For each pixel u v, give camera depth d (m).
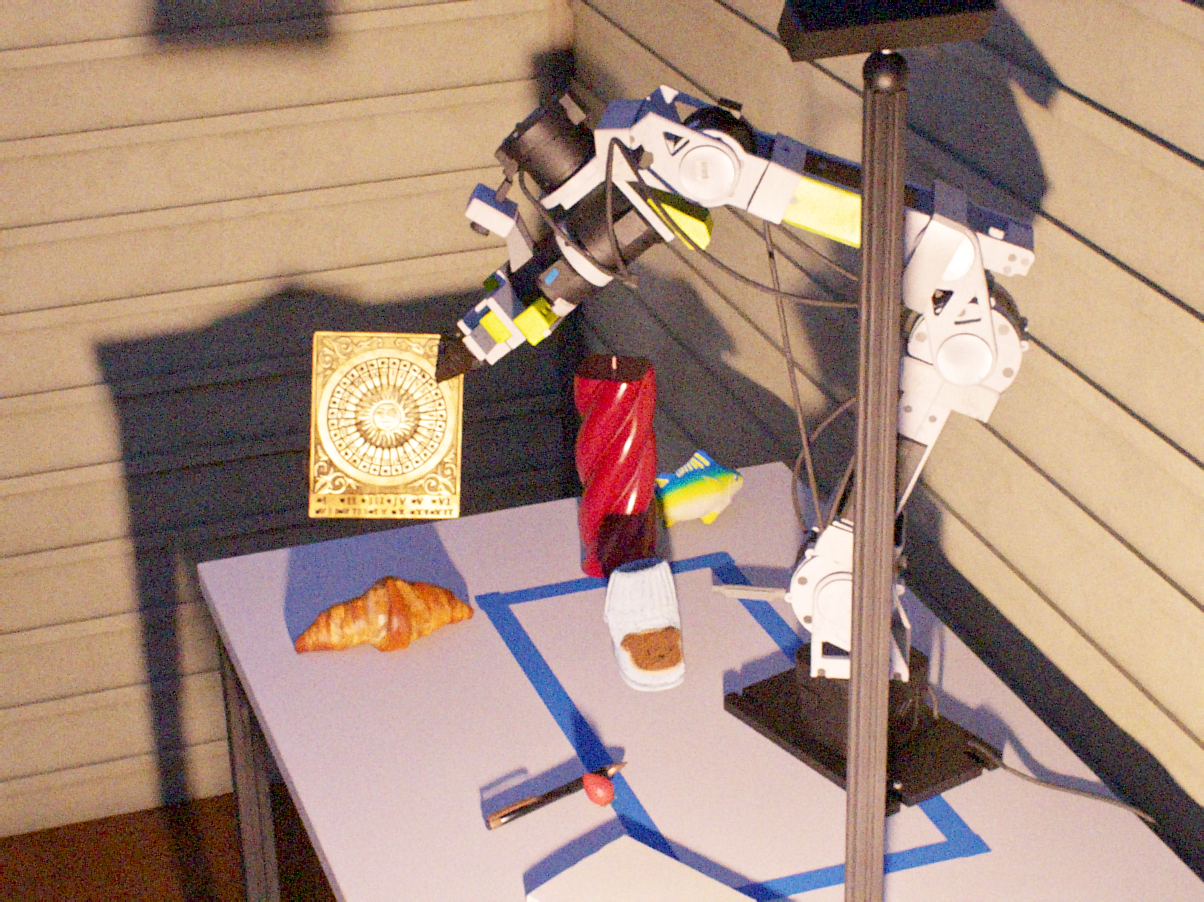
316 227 3.235
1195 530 1.900
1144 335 1.927
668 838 1.886
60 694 3.391
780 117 2.583
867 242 1.467
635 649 2.091
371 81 3.179
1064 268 2.036
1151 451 1.932
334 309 3.291
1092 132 1.941
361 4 3.133
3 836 3.452
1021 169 2.081
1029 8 2.022
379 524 3.444
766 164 1.782
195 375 3.257
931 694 2.018
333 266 3.265
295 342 3.292
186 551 3.365
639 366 2.216
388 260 3.287
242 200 3.180
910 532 2.429
